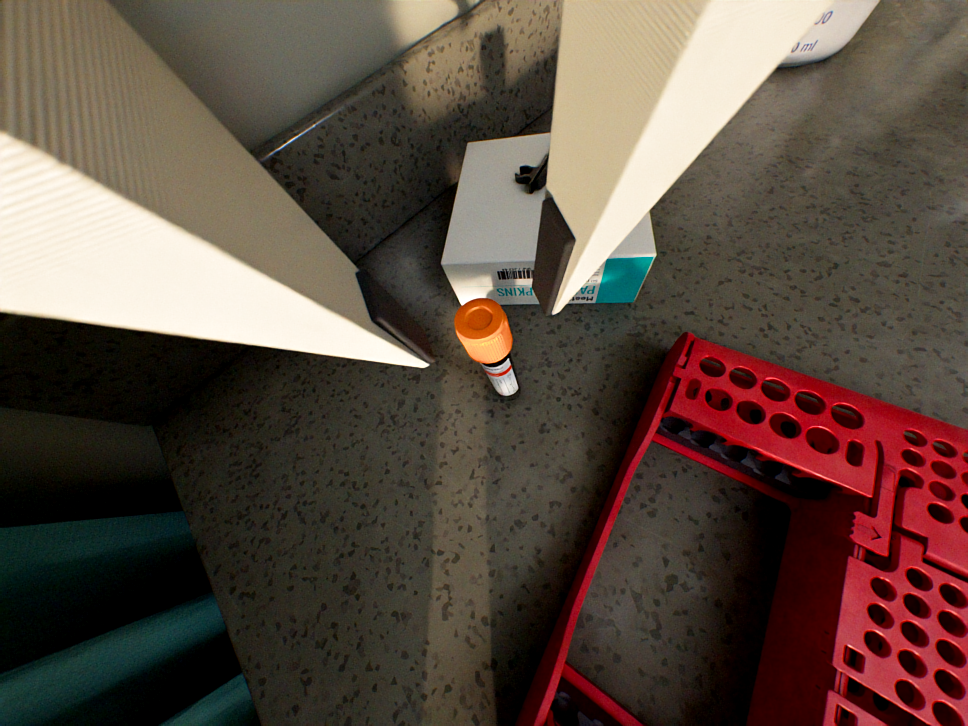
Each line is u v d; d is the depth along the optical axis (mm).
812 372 139
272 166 152
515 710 108
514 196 164
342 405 172
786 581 107
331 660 122
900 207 168
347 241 204
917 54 219
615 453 138
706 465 129
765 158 200
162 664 147
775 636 102
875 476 96
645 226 141
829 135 199
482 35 186
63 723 117
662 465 133
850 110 206
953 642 78
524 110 244
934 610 81
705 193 195
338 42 153
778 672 95
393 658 119
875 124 197
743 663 103
